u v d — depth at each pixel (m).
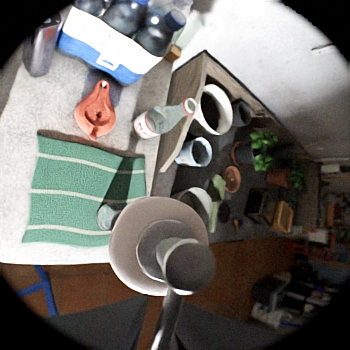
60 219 0.321
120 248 0.107
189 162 0.515
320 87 0.548
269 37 0.412
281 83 0.577
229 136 0.752
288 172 0.959
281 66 0.502
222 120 0.620
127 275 0.103
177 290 0.051
